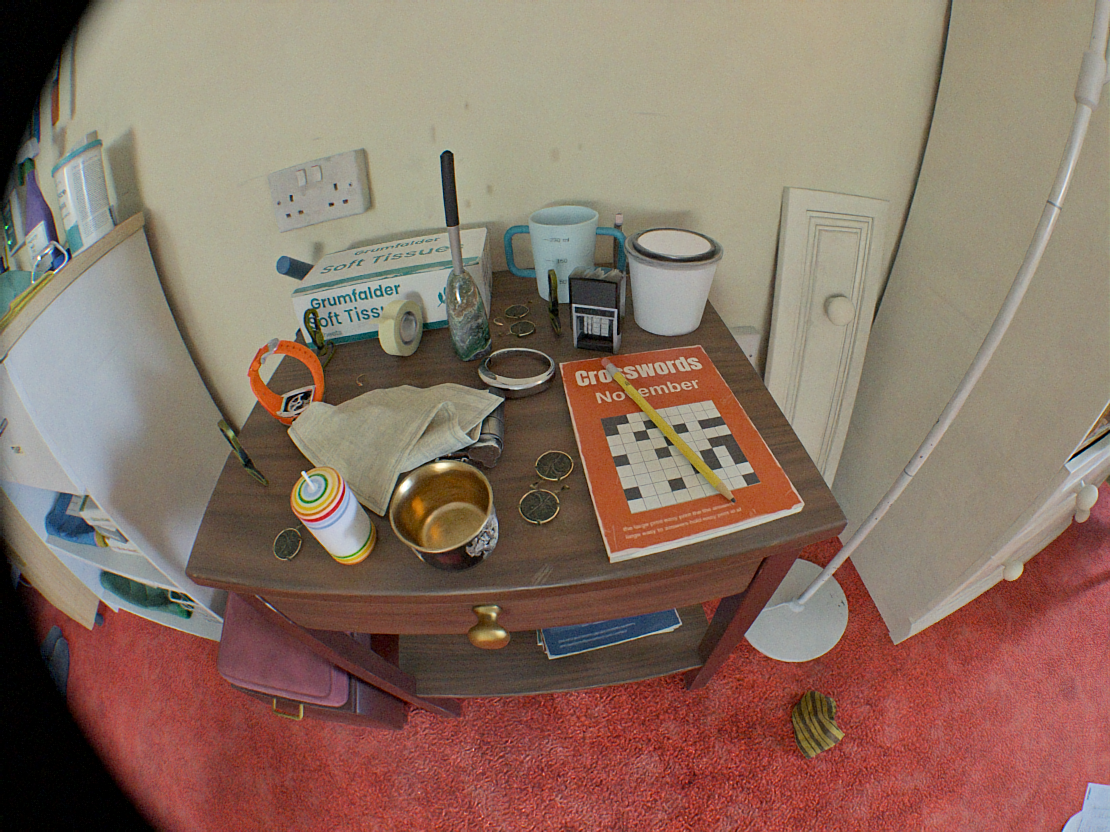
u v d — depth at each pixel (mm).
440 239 443
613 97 465
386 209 459
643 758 548
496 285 507
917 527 706
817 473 316
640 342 433
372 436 263
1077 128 256
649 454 307
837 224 636
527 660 513
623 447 310
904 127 574
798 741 574
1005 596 803
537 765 508
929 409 675
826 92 517
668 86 472
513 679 485
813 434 815
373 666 349
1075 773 354
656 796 488
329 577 195
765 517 272
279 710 408
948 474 633
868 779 498
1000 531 516
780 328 687
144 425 280
